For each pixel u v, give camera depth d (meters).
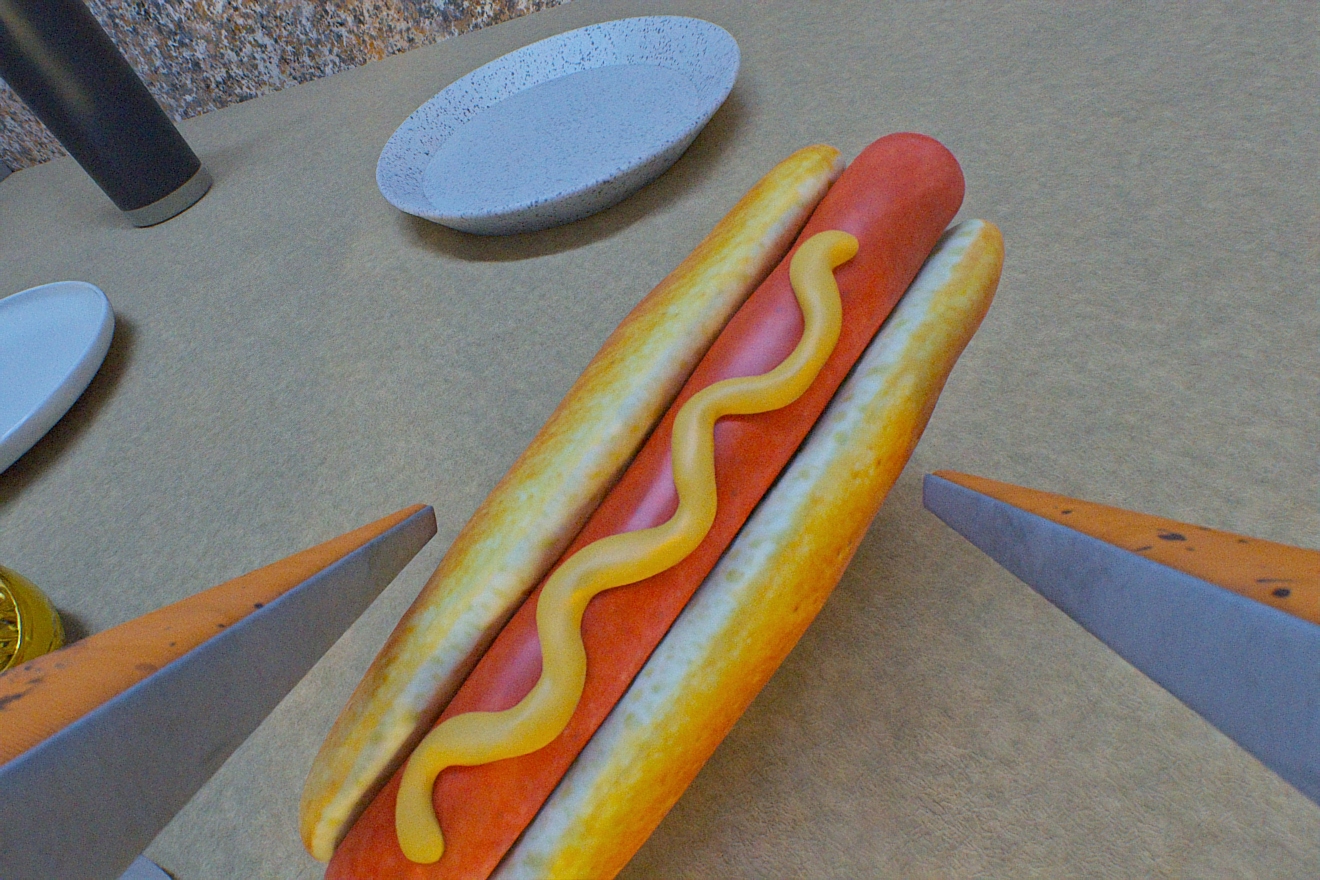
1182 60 0.223
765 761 0.128
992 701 0.122
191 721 0.051
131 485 0.257
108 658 0.051
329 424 0.242
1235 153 0.190
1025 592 0.133
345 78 0.539
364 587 0.081
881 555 0.147
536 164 0.306
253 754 0.164
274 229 0.379
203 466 0.250
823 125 0.268
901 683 0.129
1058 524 0.061
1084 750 0.114
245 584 0.069
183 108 0.613
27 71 0.367
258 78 0.575
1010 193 0.208
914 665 0.130
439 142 0.357
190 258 0.391
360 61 0.546
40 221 0.551
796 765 0.126
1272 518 0.127
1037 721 0.118
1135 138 0.206
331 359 0.270
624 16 0.425
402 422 0.230
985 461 0.153
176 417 0.279
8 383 0.336
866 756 0.123
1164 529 0.055
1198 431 0.142
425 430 0.223
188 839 0.155
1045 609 0.130
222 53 0.561
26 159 0.698
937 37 0.284
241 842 0.150
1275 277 0.160
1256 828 0.101
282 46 0.547
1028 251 0.190
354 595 0.078
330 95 0.521
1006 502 0.072
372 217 0.348
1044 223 0.195
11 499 0.279
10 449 0.268
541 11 0.489
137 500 0.249
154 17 0.545
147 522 0.239
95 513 0.253
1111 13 0.255
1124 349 0.160
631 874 0.123
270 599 0.065
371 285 0.300
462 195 0.309
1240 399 0.144
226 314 0.328
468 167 0.327
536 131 0.329
